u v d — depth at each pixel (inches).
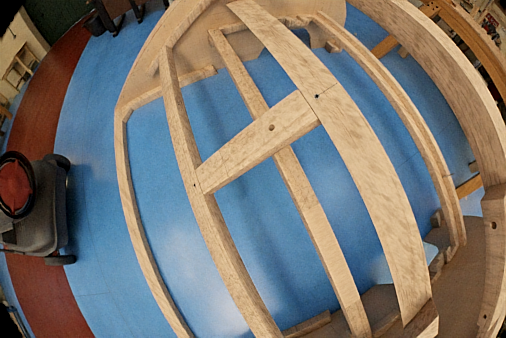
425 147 14.77
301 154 22.82
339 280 10.98
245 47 24.44
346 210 20.94
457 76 3.10
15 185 4.87
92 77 27.24
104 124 23.28
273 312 17.01
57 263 11.06
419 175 22.85
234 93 25.25
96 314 13.60
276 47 8.81
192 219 19.94
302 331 14.96
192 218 19.97
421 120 14.80
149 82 22.05
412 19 3.48
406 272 5.41
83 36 37.90
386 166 6.24
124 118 22.58
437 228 18.94
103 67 28.09
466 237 11.27
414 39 4.14
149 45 16.41
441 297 7.75
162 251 18.53
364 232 20.15
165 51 16.55
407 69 31.42
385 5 4.16
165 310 15.18
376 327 9.88
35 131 22.70
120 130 21.66
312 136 23.65
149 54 17.68
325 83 7.51
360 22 36.84
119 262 17.39
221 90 25.36
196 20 16.45
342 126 7.21
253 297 10.38
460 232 11.46
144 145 22.37
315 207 12.55
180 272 17.95
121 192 19.09
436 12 11.97
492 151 2.51
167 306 15.39
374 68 17.72
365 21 37.73
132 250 18.15
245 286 10.48
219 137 23.06
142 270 16.49
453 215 12.55
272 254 19.20
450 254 11.17
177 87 15.35
